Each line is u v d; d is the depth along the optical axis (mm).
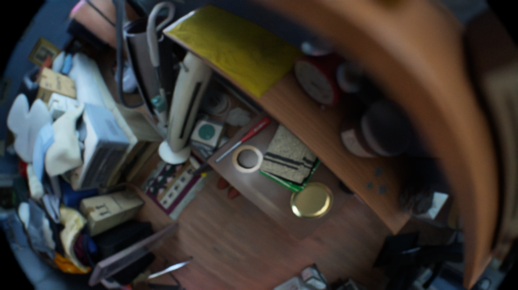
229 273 1298
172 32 293
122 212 981
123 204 1037
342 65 165
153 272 1279
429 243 1320
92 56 1346
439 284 823
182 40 292
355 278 1302
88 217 657
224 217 1323
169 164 1323
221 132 1177
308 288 1144
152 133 1237
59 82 547
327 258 1314
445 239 1322
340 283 1299
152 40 518
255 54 291
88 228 652
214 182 1333
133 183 1219
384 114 191
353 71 162
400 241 1304
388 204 285
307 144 288
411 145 275
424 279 1169
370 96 278
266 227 1323
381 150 191
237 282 1294
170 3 398
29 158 327
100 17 503
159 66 772
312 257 1314
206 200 1327
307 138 288
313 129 289
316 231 1325
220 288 1287
